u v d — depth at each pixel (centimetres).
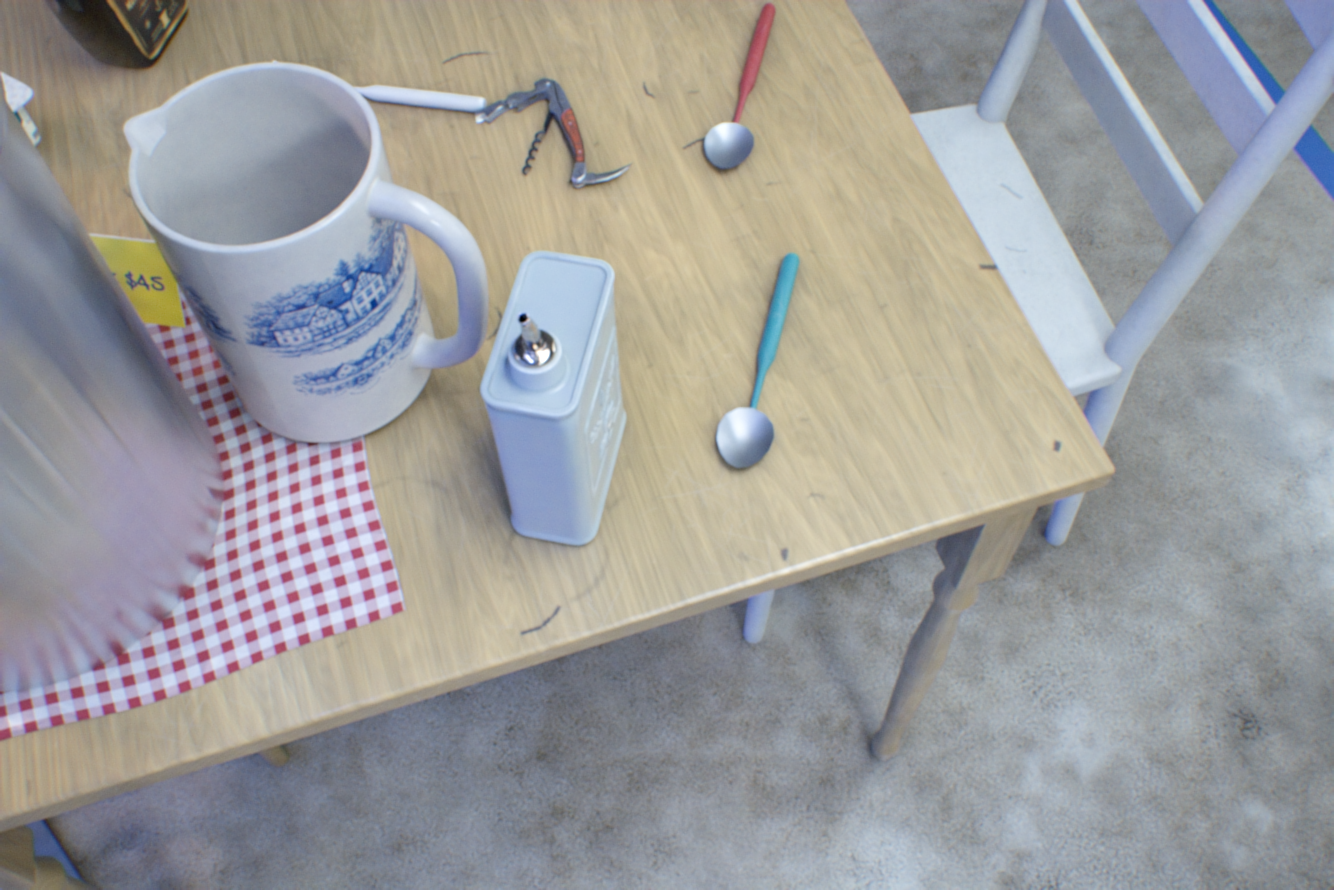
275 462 91.0
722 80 108.6
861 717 157.5
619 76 109.1
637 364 94.4
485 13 113.4
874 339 95.0
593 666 161.7
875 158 103.8
